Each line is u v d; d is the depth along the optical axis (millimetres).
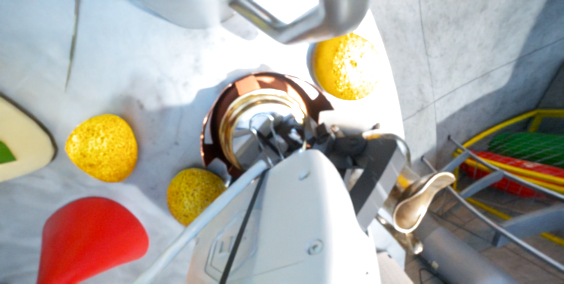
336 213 67
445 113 1372
